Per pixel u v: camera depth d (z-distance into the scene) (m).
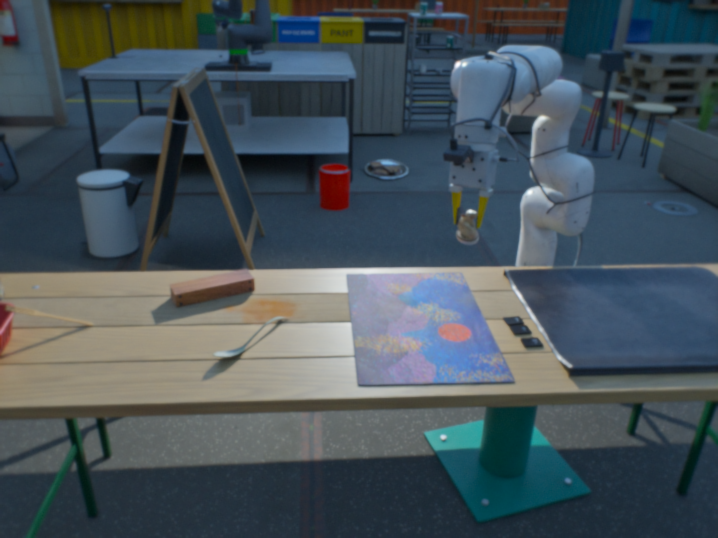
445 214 3.973
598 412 2.179
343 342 1.174
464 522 1.731
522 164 5.067
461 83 1.029
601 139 5.902
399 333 1.202
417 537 1.682
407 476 1.887
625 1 5.840
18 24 5.636
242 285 1.339
